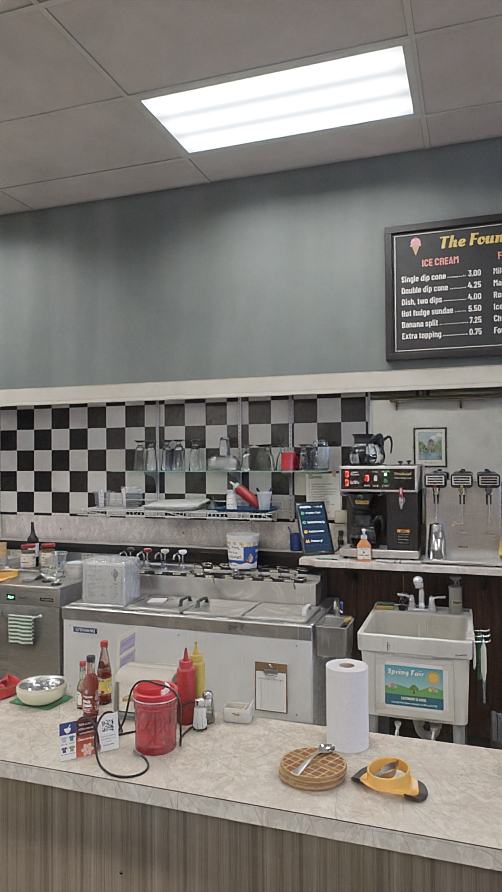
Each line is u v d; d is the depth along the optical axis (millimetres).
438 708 2890
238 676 3212
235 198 3685
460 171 3287
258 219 3638
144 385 3857
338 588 3736
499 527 3297
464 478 3257
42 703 2203
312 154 3401
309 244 3539
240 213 3674
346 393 3736
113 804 1862
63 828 1915
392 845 1477
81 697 2189
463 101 2908
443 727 3536
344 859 1643
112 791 1714
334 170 3500
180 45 2500
